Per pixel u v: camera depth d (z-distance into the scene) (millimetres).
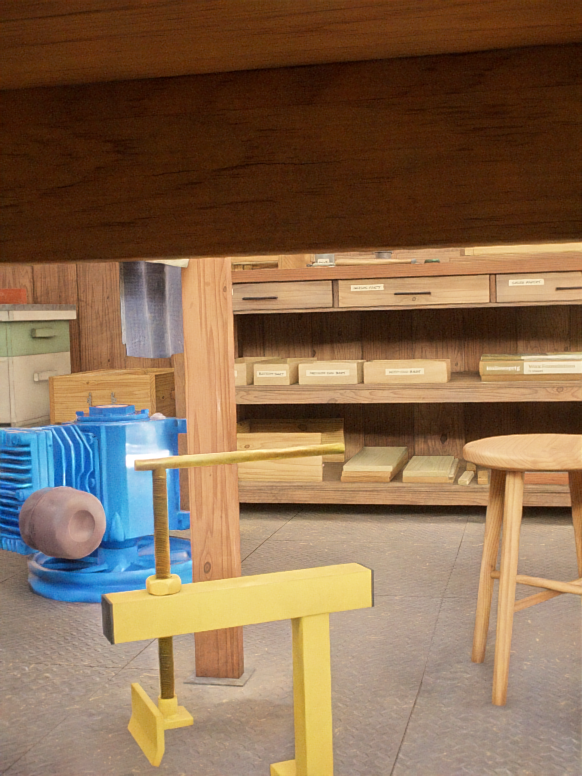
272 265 4033
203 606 1357
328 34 406
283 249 462
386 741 1740
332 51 432
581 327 3988
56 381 3848
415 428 4156
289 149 458
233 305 3569
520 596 2592
